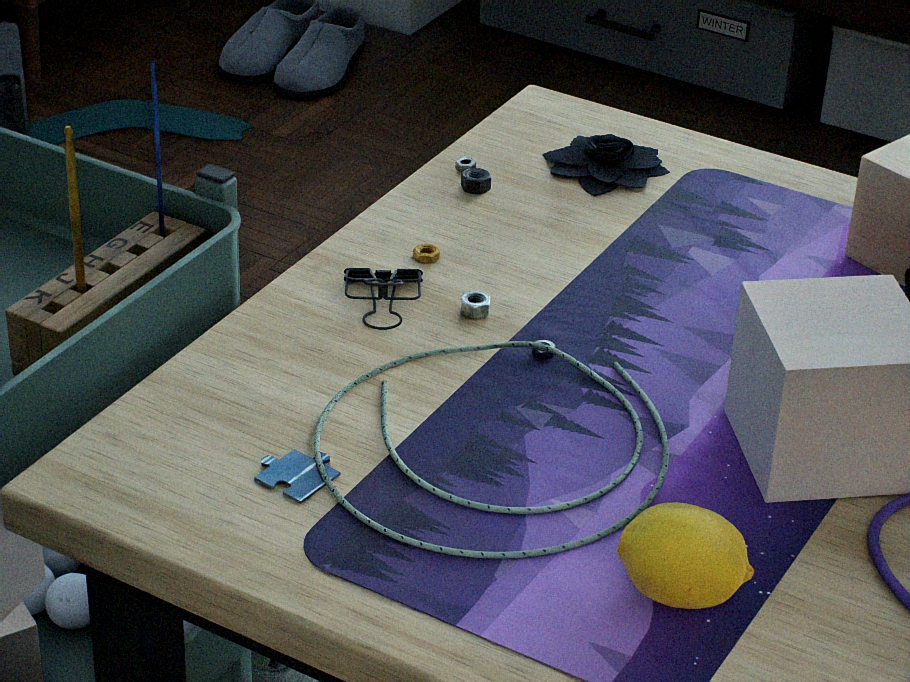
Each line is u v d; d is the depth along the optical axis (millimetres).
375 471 1096
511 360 1194
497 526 1059
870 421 1063
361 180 2904
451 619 996
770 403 1066
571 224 1337
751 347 1096
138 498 1071
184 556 1032
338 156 2964
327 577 1022
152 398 1150
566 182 1386
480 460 1108
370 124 3055
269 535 1049
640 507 1072
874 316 1083
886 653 988
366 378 1171
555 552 1041
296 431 1128
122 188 1342
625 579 1026
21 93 2502
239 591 1011
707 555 979
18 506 1072
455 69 3229
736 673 972
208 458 1103
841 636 997
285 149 2977
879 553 1044
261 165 2932
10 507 1076
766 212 1358
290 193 2864
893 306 1092
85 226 1379
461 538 1050
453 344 1209
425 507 1071
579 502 1075
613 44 3213
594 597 1014
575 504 1074
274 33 3184
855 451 1073
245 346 1199
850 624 1005
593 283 1272
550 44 3323
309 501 1074
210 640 1431
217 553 1035
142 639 1124
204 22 3349
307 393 1160
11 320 1217
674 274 1284
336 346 1202
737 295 1265
